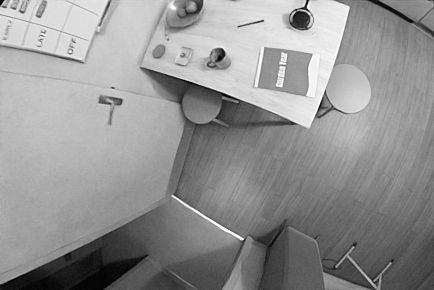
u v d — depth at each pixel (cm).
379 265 107.6
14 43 30.7
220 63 71.8
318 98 65.3
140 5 76.1
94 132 74.1
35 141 46.2
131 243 238.2
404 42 84.1
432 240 79.7
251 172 154.7
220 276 179.1
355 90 79.7
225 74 79.9
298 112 69.3
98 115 72.8
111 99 75.9
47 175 55.0
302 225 140.0
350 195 121.8
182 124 149.0
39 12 33.0
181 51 87.4
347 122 119.1
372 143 111.4
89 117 68.4
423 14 53.0
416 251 88.6
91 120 70.1
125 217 126.0
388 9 83.0
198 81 85.7
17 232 40.9
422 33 71.2
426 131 86.0
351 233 121.7
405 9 64.7
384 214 108.1
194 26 83.6
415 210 93.0
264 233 154.5
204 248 182.8
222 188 166.9
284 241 117.4
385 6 82.5
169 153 148.3
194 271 193.4
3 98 28.9
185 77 88.3
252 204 156.8
